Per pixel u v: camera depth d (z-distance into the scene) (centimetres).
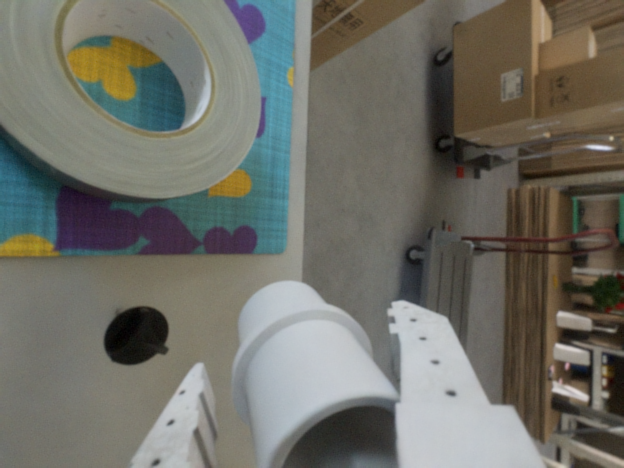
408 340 8.0
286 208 27.3
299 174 28.5
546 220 291.0
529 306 298.7
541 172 331.4
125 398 19.3
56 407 17.0
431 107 207.7
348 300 153.2
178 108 21.0
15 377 15.9
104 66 18.2
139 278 19.7
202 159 17.7
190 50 18.2
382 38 170.1
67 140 13.6
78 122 13.9
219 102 18.4
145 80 19.7
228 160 18.8
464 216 245.0
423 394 6.1
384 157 172.4
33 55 12.9
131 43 19.1
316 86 137.5
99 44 18.0
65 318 17.3
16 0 12.5
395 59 178.7
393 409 6.9
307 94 29.0
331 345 8.1
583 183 305.7
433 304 169.6
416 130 195.0
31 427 16.4
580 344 466.6
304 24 28.7
